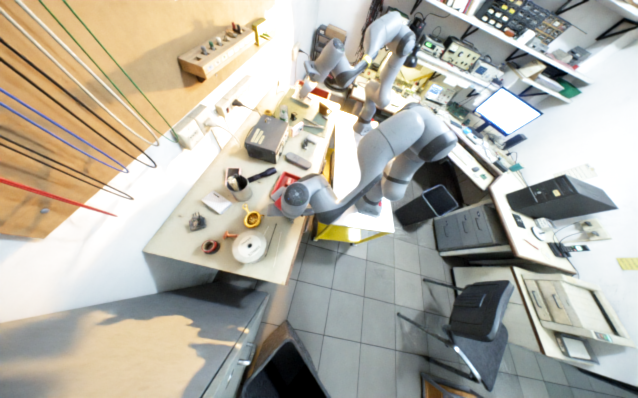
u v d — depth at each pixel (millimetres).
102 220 401
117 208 425
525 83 1803
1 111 229
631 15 1169
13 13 216
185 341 365
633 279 1040
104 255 430
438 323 1505
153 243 547
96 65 279
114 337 320
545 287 1132
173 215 600
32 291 323
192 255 558
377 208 983
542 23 1378
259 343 1134
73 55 222
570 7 1278
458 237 1659
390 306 1468
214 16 509
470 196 2243
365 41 779
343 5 1595
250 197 702
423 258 1788
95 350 276
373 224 1018
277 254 628
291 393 995
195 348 349
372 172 428
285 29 1060
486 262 1736
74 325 325
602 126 1343
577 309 1002
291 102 1084
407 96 1857
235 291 1024
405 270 1668
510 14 1346
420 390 1240
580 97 1516
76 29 268
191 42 463
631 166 1165
